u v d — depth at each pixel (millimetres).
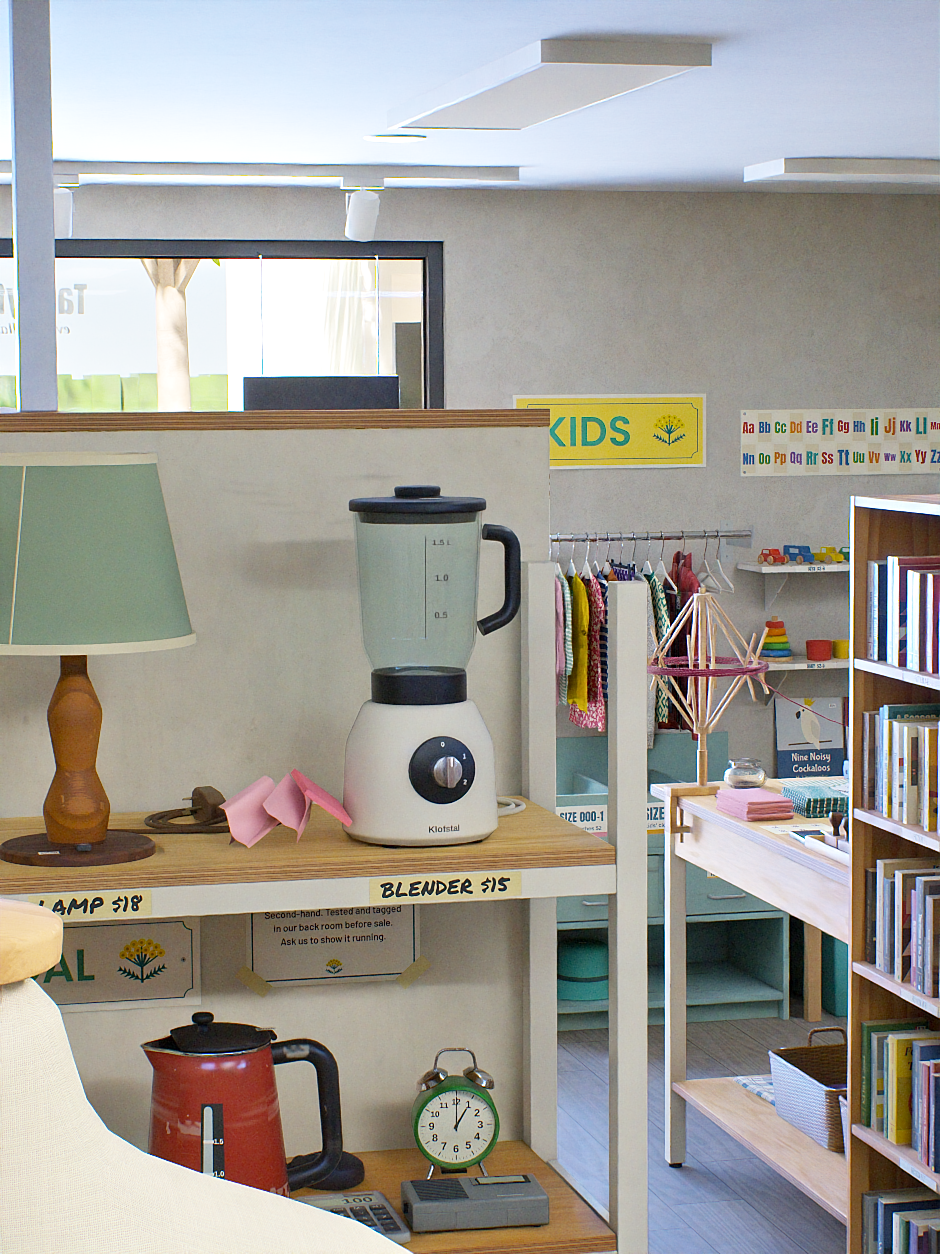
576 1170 6427
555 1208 3044
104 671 3179
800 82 5250
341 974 3275
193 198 7839
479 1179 3026
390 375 7981
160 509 2840
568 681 8027
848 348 8356
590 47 4592
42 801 3174
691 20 4345
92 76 5068
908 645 4901
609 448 8192
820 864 5363
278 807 2923
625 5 4168
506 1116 3342
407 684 2917
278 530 3214
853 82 5256
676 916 6385
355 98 5486
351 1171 3118
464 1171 3183
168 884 2800
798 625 8391
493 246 8062
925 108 5763
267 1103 2913
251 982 3249
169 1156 2894
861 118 5971
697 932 8360
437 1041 3313
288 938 3256
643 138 6420
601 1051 7573
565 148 6677
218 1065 2882
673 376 8229
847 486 8392
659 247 8185
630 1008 2929
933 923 4823
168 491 3179
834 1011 7976
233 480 3197
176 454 3178
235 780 3227
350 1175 3117
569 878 2903
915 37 4578
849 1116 5178
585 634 7829
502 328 8089
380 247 8012
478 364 8081
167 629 2811
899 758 4957
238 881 2817
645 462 8223
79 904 2779
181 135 6264
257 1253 920
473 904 3310
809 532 8375
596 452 8184
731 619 8337
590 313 8150
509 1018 3333
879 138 6462
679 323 8219
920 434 8430
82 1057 3210
